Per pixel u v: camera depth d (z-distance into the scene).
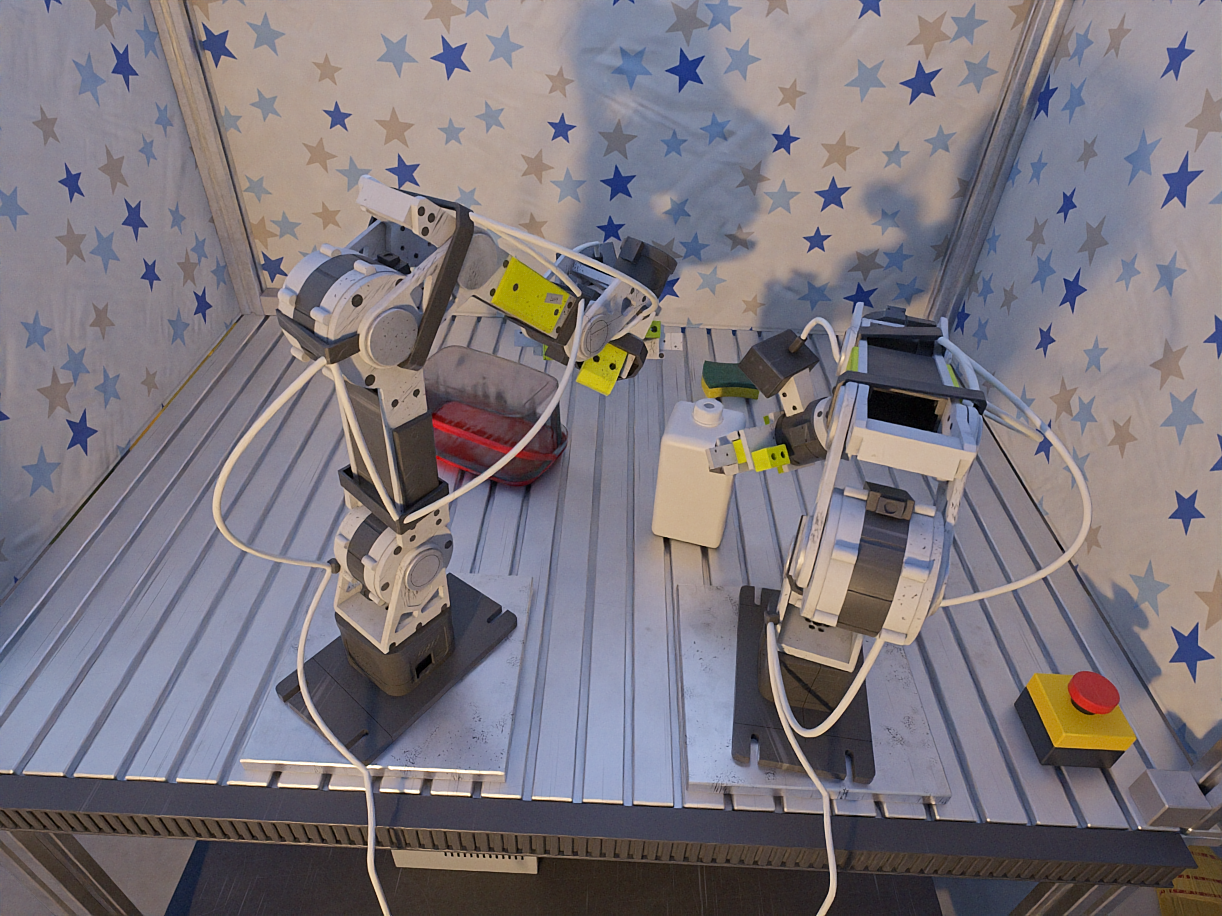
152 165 1.048
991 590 0.579
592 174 1.189
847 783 0.682
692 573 0.895
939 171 1.170
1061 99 1.009
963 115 1.118
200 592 0.841
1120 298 0.871
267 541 0.906
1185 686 0.746
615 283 0.705
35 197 0.841
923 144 1.146
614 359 0.767
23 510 0.847
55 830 0.680
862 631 0.447
